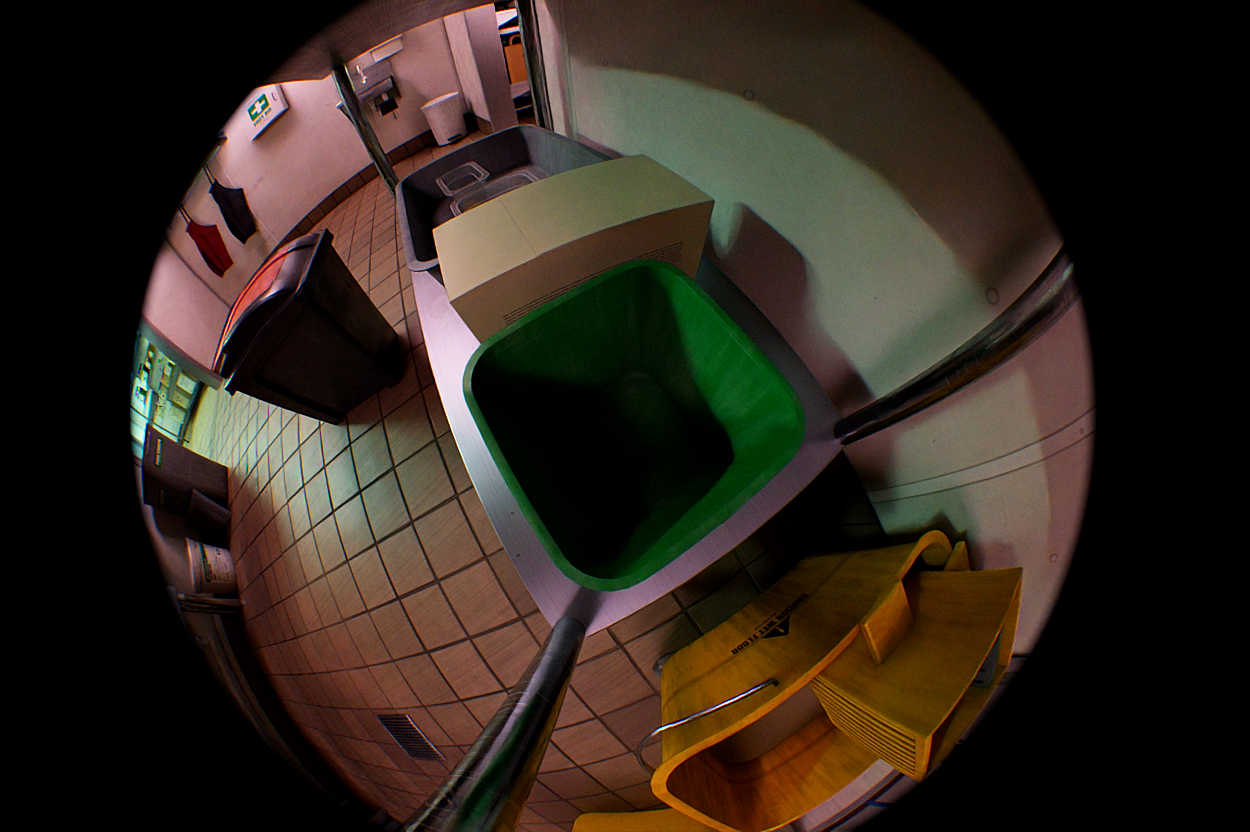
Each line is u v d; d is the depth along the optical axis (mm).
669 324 303
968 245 110
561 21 261
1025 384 86
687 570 332
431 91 1034
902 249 202
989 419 155
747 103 237
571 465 376
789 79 156
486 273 237
